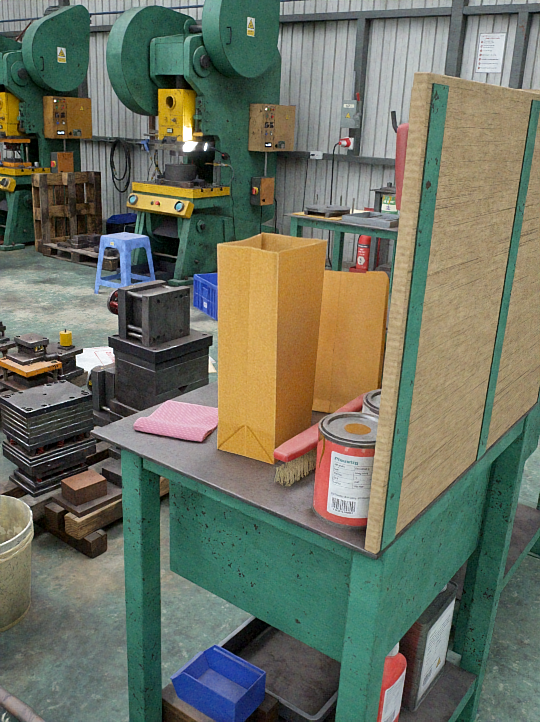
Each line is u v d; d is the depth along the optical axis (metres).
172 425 1.215
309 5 6.582
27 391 2.414
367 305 1.253
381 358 1.323
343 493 0.942
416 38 6.052
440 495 1.057
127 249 5.329
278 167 7.228
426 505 1.020
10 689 1.749
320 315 1.178
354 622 0.999
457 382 1.004
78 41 7.049
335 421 0.986
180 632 1.976
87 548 2.278
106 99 8.477
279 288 1.037
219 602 2.107
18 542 1.889
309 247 1.087
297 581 1.213
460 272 0.913
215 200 6.006
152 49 5.749
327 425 0.961
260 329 1.065
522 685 1.838
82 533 2.263
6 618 1.934
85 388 3.671
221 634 1.976
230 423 1.140
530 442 2.089
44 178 6.805
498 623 2.068
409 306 0.802
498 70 5.709
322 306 1.278
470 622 1.611
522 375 1.290
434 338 0.893
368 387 1.293
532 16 5.460
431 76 0.719
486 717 1.732
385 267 6.203
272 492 1.043
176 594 2.133
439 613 1.497
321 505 0.971
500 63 5.686
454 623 1.871
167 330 2.466
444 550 1.350
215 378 3.896
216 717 1.384
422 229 0.782
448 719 1.507
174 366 2.474
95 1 8.223
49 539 2.373
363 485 0.934
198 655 1.509
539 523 2.283
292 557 1.206
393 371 0.823
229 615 2.053
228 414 1.137
